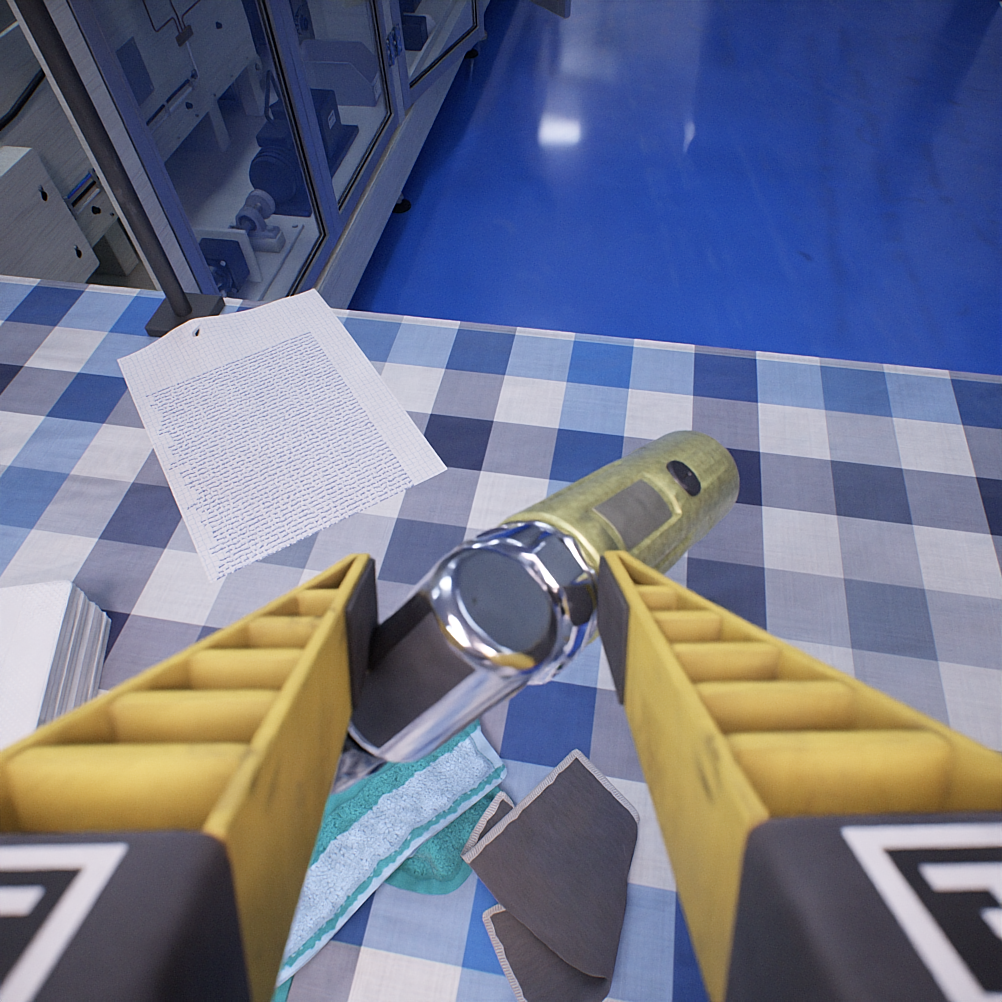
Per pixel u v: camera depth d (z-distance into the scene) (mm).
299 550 562
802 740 78
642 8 3259
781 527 567
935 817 65
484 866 412
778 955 58
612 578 131
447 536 568
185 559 560
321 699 100
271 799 77
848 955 52
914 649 504
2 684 435
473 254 2200
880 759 78
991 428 623
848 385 656
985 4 3211
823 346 1930
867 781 79
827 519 570
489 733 475
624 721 478
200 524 578
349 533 571
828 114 2661
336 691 110
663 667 96
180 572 553
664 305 2042
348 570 138
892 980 50
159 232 1080
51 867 59
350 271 1851
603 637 140
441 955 402
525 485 596
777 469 601
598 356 685
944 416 632
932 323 1975
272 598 538
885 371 666
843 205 2315
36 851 61
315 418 644
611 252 2192
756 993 63
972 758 76
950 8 3193
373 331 712
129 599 540
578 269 2146
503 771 453
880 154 2491
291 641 110
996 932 54
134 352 701
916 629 513
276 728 80
